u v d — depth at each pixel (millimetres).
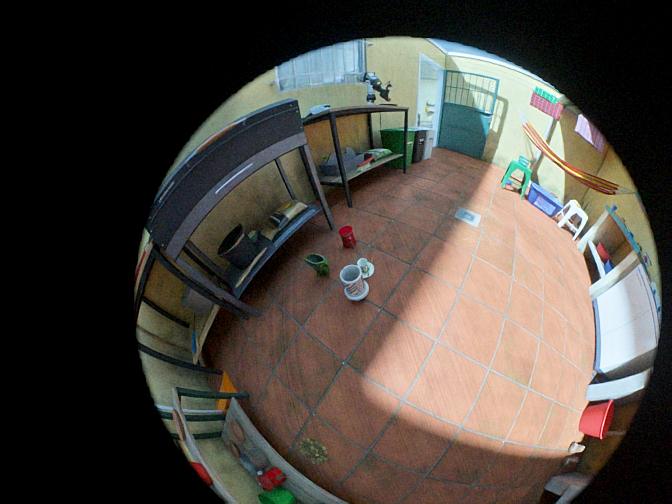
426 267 828
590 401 378
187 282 238
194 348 338
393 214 1027
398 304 737
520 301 747
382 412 538
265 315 702
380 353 643
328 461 414
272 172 636
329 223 907
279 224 667
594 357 534
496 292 769
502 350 638
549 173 1358
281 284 787
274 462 274
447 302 743
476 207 1124
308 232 971
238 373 543
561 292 782
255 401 495
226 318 680
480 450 436
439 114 1527
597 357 489
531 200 1305
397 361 630
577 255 1013
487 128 1339
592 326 649
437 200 1132
